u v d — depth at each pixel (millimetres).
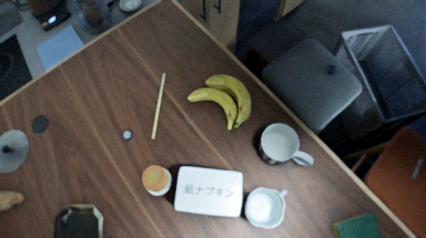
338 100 1010
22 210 600
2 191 598
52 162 666
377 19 2072
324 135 1607
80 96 768
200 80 779
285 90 1046
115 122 722
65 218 587
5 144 690
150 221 588
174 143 686
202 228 576
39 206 606
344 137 1590
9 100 770
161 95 756
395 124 1399
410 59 1403
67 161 668
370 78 1787
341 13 2117
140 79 789
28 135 708
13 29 1186
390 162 869
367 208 570
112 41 869
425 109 1240
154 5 943
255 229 569
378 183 836
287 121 701
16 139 698
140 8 1062
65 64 831
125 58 831
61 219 580
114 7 983
